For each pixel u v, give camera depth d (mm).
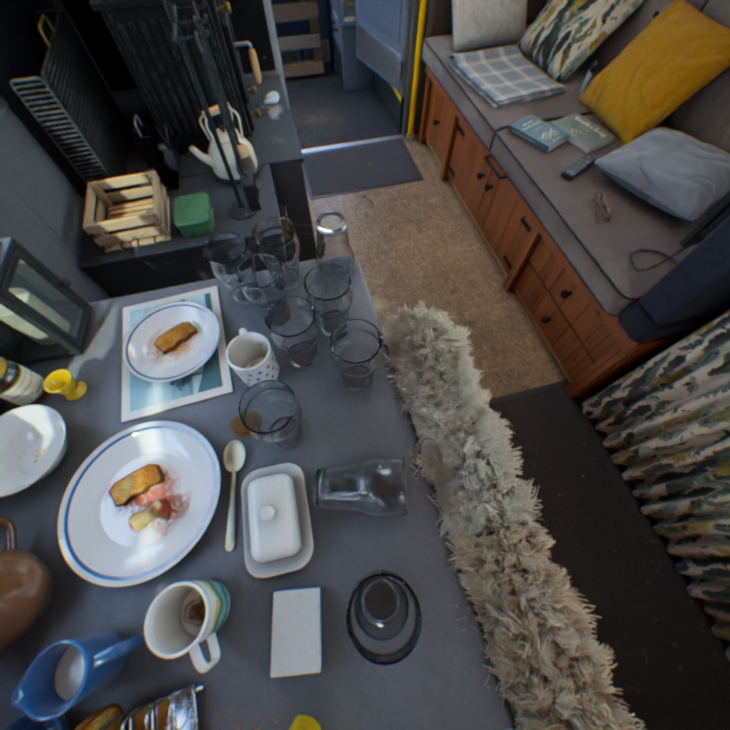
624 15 1453
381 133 2460
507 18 1726
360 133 2461
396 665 508
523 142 1416
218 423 682
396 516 602
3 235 807
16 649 519
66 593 552
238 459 647
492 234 1819
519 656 479
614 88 1389
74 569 546
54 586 556
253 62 1171
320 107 2627
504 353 1612
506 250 1730
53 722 476
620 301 1073
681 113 1393
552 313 1504
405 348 725
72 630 529
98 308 816
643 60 1316
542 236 1402
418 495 618
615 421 1316
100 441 667
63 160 1087
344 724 478
